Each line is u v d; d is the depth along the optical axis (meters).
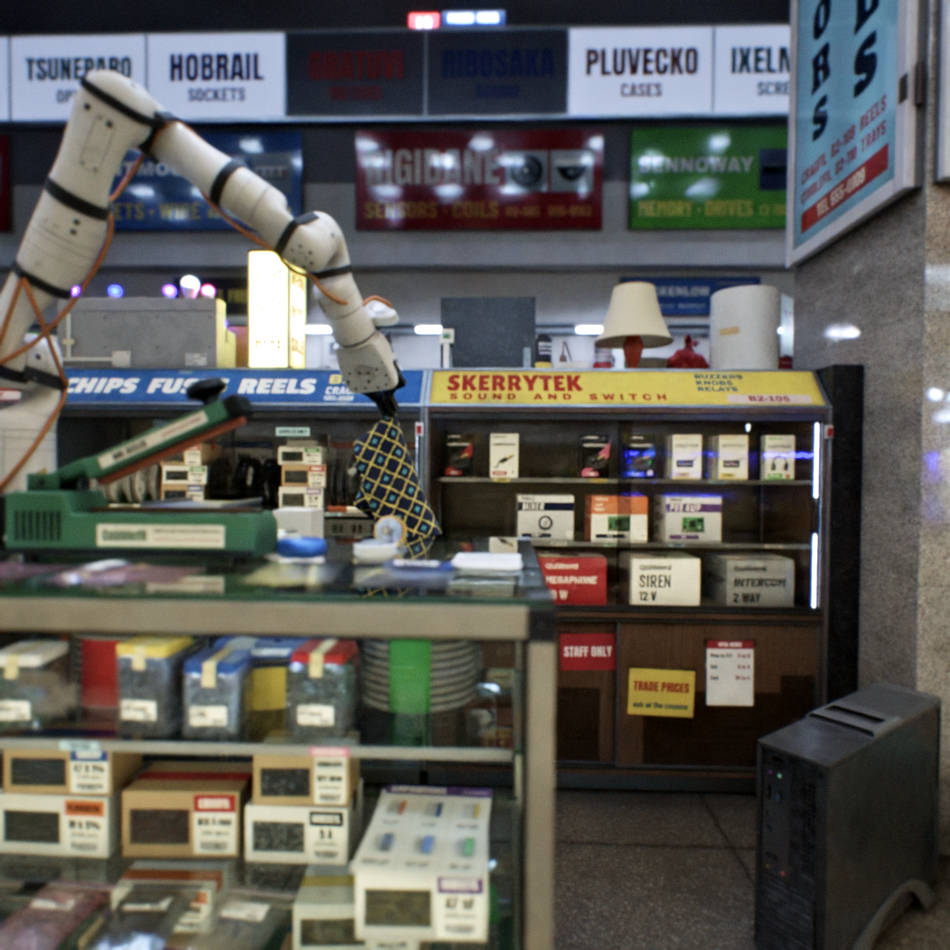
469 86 9.346
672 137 9.342
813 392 2.106
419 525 1.232
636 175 9.370
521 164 9.423
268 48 9.433
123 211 9.635
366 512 1.275
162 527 0.808
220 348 2.333
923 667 1.791
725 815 1.997
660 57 9.246
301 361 2.407
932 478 1.779
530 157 9.416
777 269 9.305
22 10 9.696
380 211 9.506
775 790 1.393
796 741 1.416
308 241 0.989
